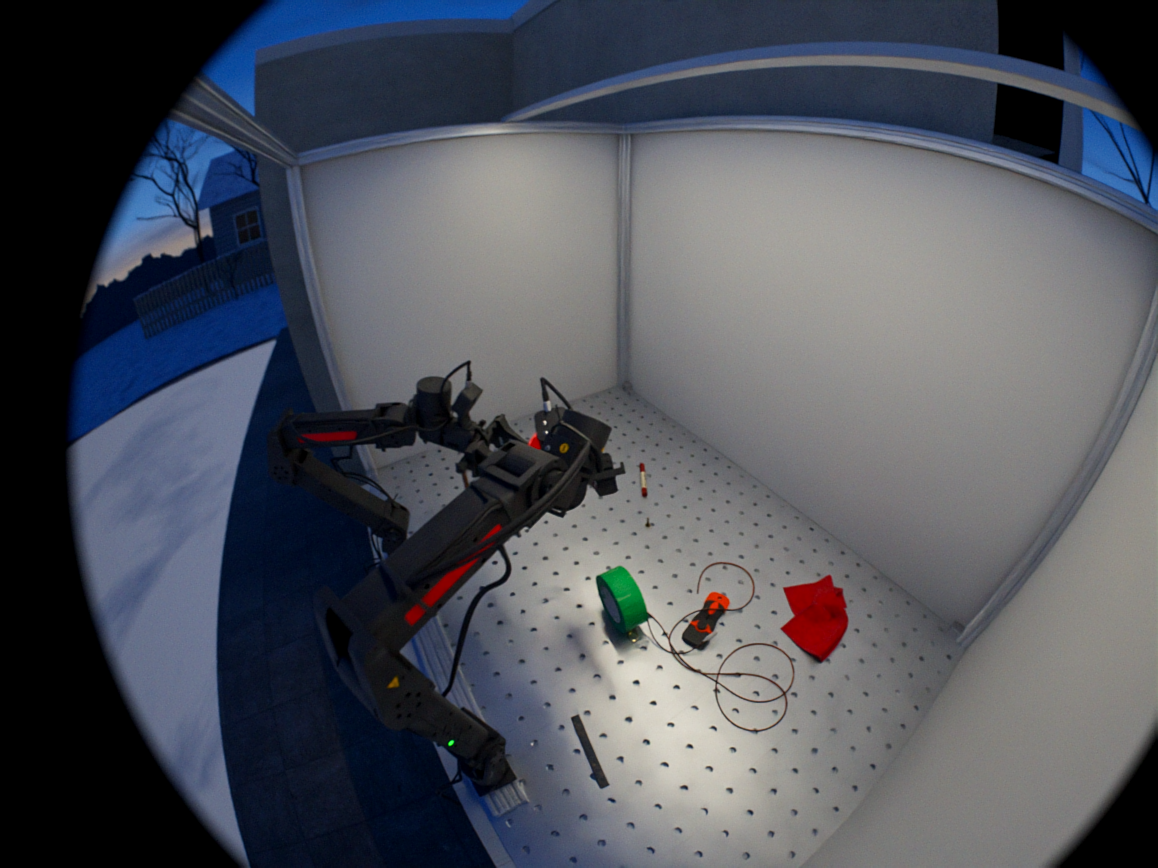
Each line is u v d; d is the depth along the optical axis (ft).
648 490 3.686
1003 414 1.903
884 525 2.831
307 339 5.431
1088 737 0.429
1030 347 1.662
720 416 3.975
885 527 2.827
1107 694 0.462
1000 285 1.695
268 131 1.094
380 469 3.743
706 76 2.854
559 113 4.678
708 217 3.224
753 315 3.238
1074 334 1.428
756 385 3.472
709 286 3.511
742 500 3.615
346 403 3.199
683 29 2.756
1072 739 0.483
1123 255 1.054
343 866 2.430
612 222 4.036
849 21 1.767
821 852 1.370
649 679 2.318
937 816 0.800
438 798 3.461
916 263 2.057
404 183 2.697
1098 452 1.398
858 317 2.510
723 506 3.550
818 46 0.935
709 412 4.087
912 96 1.772
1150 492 0.727
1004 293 1.691
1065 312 1.435
